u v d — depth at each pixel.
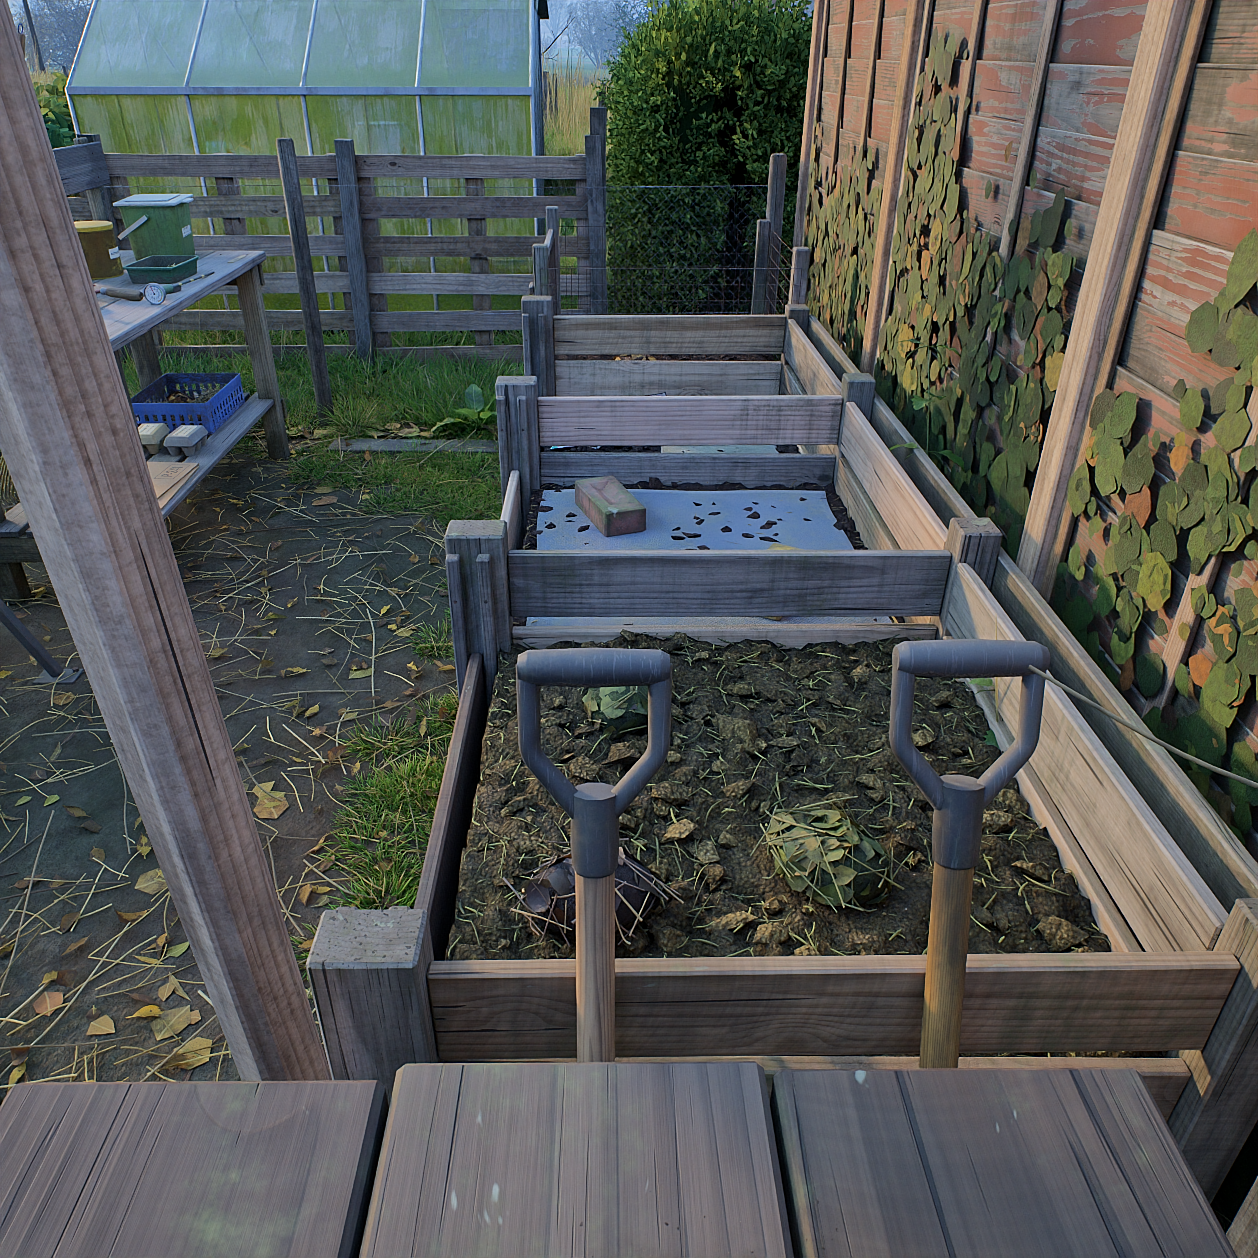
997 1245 0.308
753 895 1.232
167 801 0.588
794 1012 0.944
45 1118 0.344
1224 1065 0.954
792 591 1.718
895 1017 0.949
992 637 1.515
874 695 1.595
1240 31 1.274
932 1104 0.349
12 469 0.489
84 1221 0.314
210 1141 0.337
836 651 1.725
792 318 3.194
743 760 1.424
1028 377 1.865
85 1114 0.345
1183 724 1.366
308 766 2.364
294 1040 0.734
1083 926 1.204
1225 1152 1.028
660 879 1.258
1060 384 1.692
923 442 2.467
